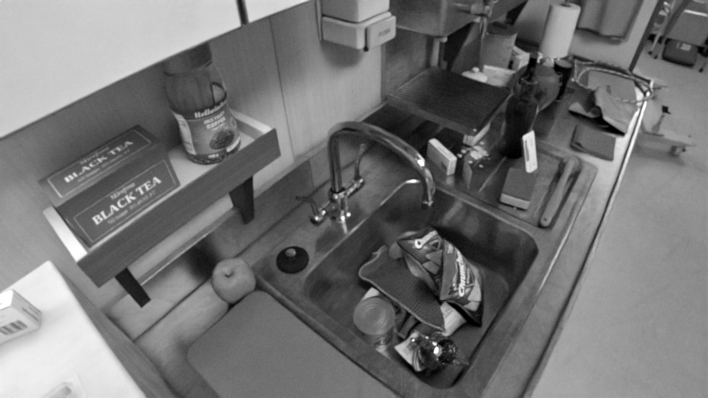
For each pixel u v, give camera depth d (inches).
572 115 42.71
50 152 16.34
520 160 37.11
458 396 21.56
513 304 25.74
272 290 27.11
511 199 32.23
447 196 33.99
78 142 17.24
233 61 22.58
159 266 24.08
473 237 34.57
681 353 56.19
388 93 37.52
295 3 9.10
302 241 30.31
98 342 13.31
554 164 36.61
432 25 28.52
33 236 17.21
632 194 83.14
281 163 30.51
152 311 24.76
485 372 22.48
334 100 32.26
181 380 22.58
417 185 35.28
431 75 41.91
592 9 47.44
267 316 22.25
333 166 28.18
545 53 48.28
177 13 6.91
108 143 17.56
